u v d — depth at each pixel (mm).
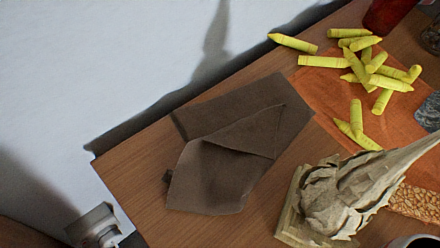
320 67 529
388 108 506
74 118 354
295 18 581
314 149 447
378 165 251
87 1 255
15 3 218
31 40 246
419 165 459
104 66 326
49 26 248
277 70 513
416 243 352
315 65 512
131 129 463
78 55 291
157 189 384
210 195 378
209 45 439
